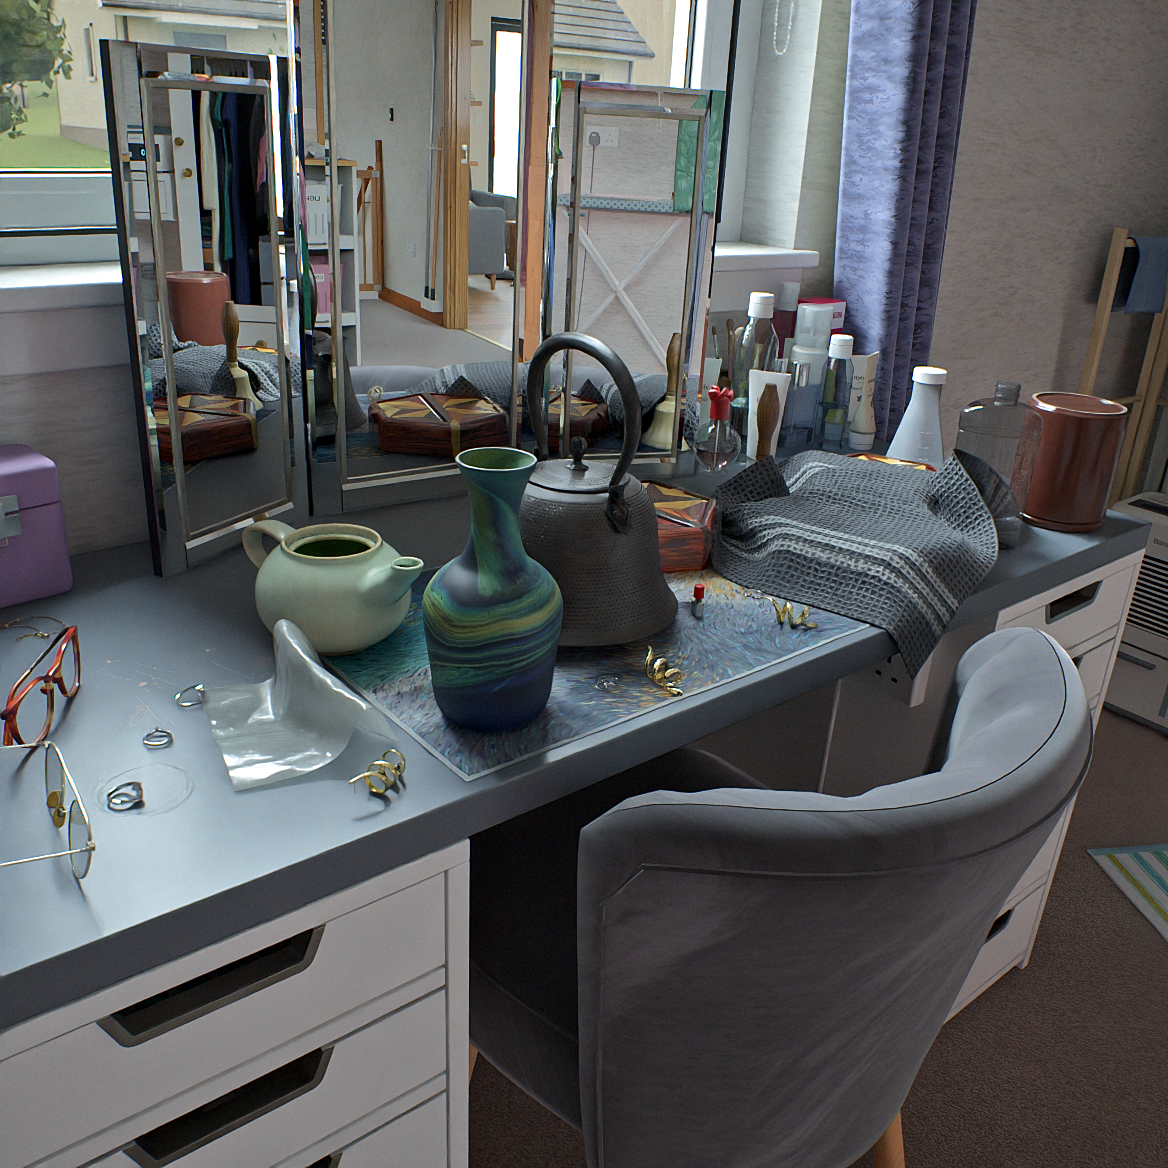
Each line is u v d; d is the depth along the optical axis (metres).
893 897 0.715
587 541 0.876
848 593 1.030
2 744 0.733
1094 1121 1.357
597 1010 0.798
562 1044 0.948
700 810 0.696
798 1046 0.807
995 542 1.115
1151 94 2.153
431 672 0.783
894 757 1.282
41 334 0.975
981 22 1.718
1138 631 2.283
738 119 1.597
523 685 0.760
